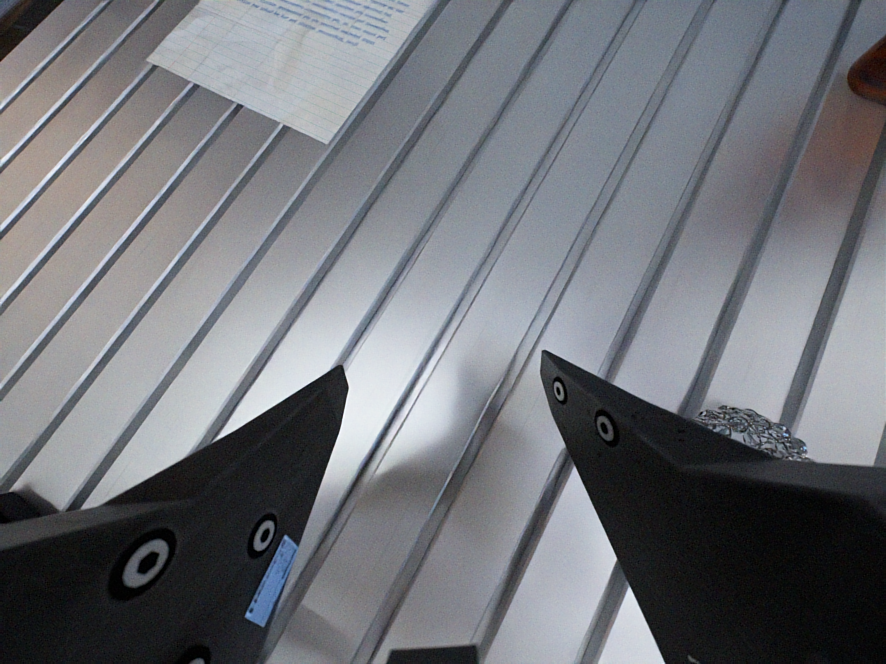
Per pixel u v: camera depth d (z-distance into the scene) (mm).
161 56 276
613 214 214
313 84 258
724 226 207
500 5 267
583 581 167
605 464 70
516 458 183
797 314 191
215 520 54
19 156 261
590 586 167
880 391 179
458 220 221
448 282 211
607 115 233
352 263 219
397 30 265
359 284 215
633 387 188
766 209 221
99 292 226
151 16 289
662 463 53
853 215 213
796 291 195
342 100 252
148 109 263
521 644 163
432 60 256
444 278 212
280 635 171
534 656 161
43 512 194
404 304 209
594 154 226
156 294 228
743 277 206
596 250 209
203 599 52
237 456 60
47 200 248
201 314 217
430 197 227
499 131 236
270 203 234
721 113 228
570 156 227
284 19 277
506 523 176
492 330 201
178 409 203
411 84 251
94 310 223
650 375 189
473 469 183
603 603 174
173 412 203
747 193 212
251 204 235
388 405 195
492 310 204
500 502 178
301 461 78
